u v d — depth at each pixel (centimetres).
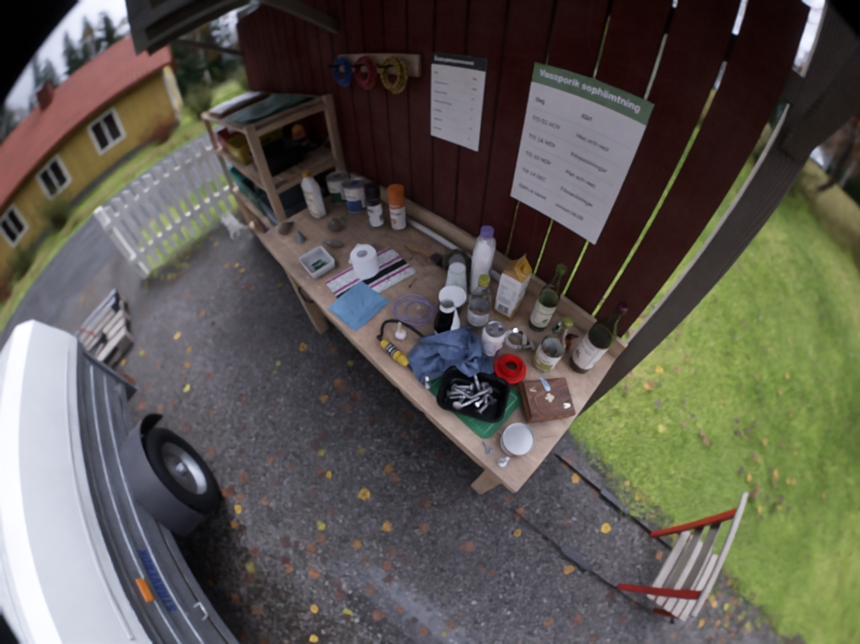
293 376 173.2
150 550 65.3
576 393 88.5
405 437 159.5
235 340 183.6
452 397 85.0
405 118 88.8
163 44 60.7
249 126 84.3
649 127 44.3
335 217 125.6
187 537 117.4
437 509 142.2
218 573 111.2
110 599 31.1
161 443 106.0
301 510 136.4
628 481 147.1
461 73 62.5
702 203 46.9
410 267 109.6
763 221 38.7
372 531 134.7
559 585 123.3
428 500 144.1
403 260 111.4
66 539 29.1
